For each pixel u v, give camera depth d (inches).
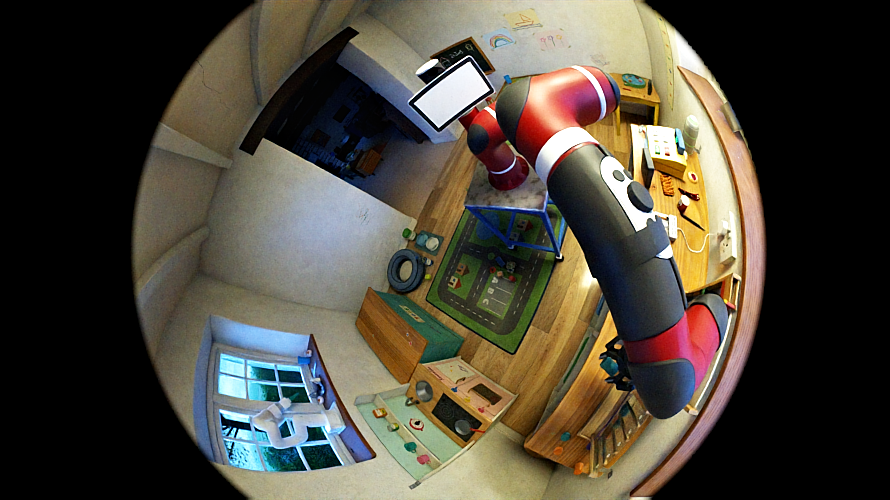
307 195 56.10
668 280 3.26
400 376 48.52
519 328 52.43
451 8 31.67
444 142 104.66
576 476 12.90
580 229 6.16
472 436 30.36
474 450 30.87
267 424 14.29
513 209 31.87
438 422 36.10
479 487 18.76
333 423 26.46
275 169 44.33
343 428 26.88
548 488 15.90
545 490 15.88
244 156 33.77
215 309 25.26
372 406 34.77
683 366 2.06
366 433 26.57
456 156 93.53
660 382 2.65
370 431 27.64
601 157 5.13
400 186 117.31
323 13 13.82
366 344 63.16
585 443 12.76
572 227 6.75
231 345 27.75
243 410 15.33
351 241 74.19
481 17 33.74
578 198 5.85
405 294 85.24
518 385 46.41
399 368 49.64
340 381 38.62
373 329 61.53
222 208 32.51
